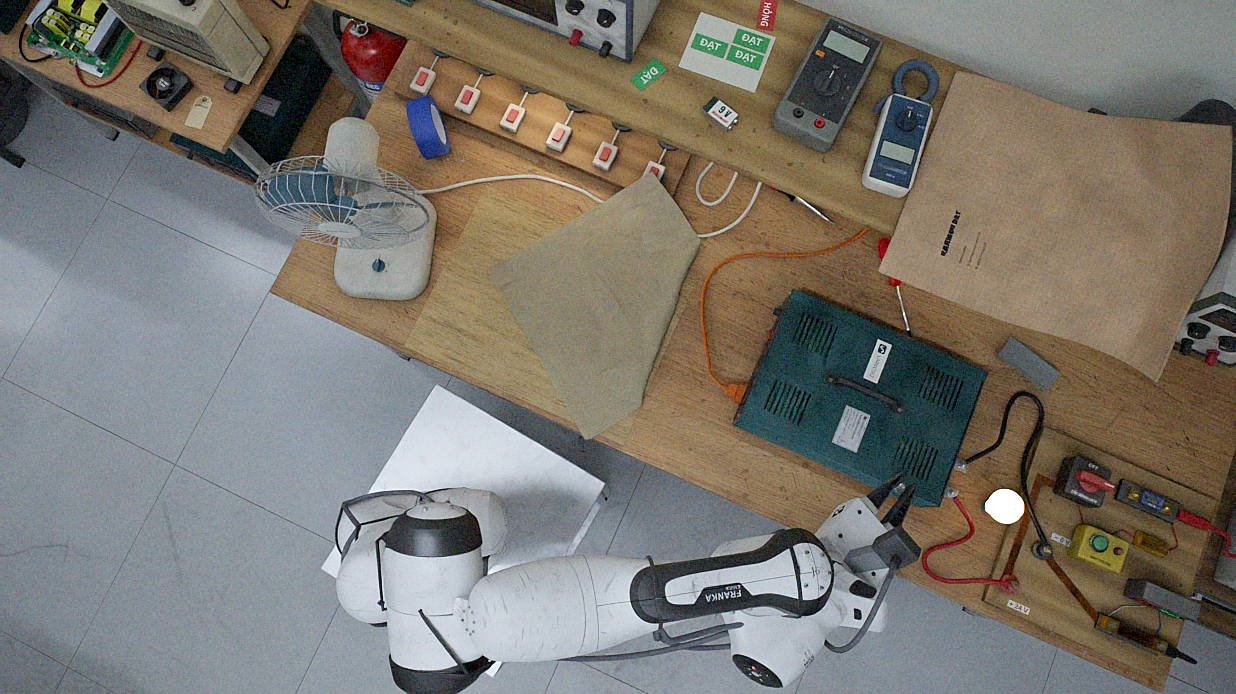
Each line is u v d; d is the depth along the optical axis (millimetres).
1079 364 1573
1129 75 1117
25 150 2537
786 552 962
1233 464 1805
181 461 2330
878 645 2208
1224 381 1563
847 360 1474
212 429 2348
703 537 2272
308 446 2335
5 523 2298
